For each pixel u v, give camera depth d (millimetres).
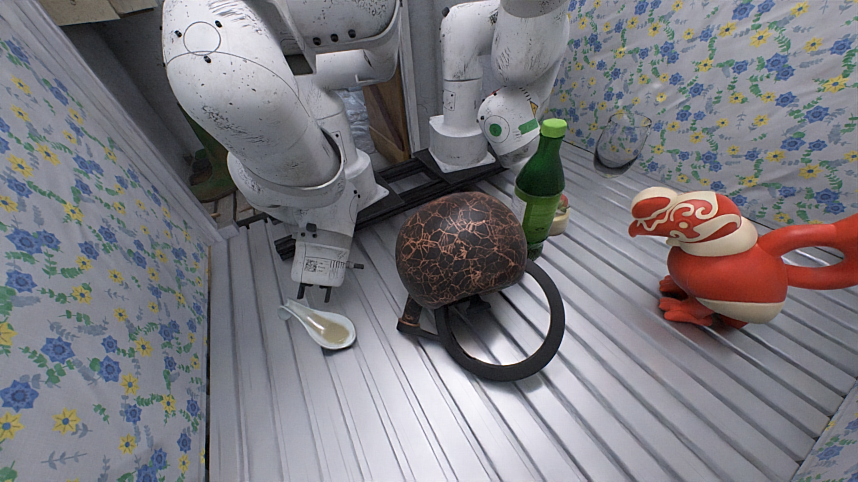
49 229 244
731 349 350
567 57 670
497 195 606
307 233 378
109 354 247
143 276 333
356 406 326
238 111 181
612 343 359
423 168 693
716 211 287
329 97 428
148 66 1231
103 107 378
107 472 204
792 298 391
